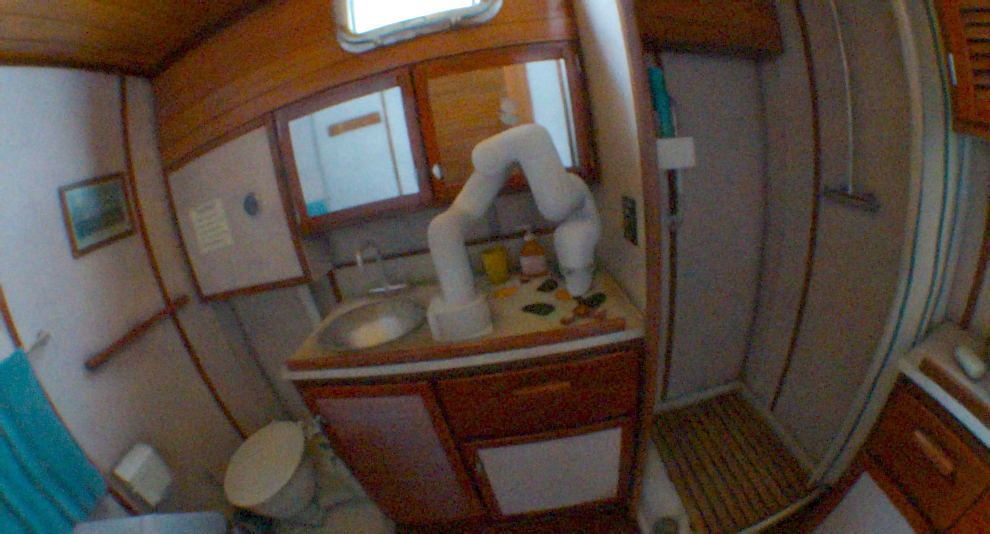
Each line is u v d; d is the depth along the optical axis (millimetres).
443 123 811
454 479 840
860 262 661
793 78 765
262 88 736
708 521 811
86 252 428
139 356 602
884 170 517
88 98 360
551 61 768
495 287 1025
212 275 923
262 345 1209
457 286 745
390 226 1072
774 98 892
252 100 744
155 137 714
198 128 745
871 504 326
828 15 508
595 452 828
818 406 842
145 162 679
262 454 850
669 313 1231
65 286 342
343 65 745
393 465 815
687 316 1248
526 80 784
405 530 1000
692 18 733
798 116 805
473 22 728
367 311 1029
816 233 843
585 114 833
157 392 640
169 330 763
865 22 396
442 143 828
